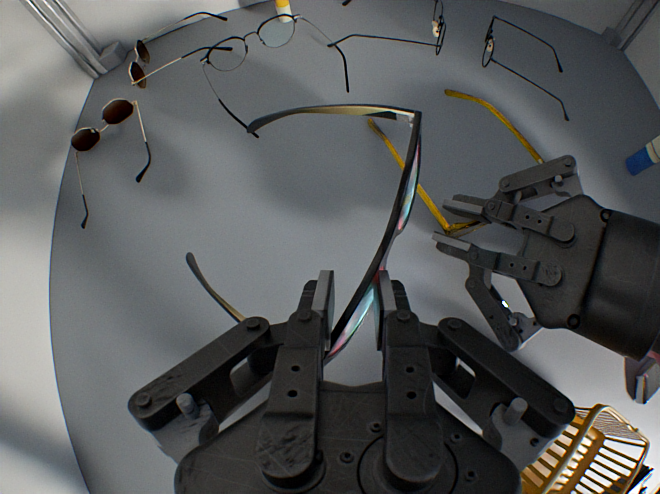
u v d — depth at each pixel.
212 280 0.254
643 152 0.200
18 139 0.209
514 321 0.140
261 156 0.277
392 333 0.091
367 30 0.311
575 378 0.201
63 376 0.243
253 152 0.279
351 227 0.254
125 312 0.254
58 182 0.300
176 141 0.293
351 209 0.258
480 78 0.282
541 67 0.285
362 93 0.285
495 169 0.256
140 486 0.208
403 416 0.055
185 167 0.283
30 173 0.240
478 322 0.227
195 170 0.281
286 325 0.106
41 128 0.251
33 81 0.211
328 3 0.333
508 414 0.057
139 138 0.301
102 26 0.281
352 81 0.290
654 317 0.059
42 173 0.265
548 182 0.140
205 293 0.252
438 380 0.093
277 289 0.248
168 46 0.344
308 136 0.278
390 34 0.307
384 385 0.073
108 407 0.232
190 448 0.057
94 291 0.263
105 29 0.290
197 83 0.312
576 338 0.210
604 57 0.292
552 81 0.278
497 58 0.290
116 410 0.231
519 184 0.154
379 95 0.283
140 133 0.303
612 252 0.083
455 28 0.306
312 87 0.292
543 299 0.129
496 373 0.068
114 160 0.299
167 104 0.309
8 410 0.142
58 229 0.288
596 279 0.089
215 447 0.053
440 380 0.092
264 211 0.264
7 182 0.198
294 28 0.297
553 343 0.213
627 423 0.112
